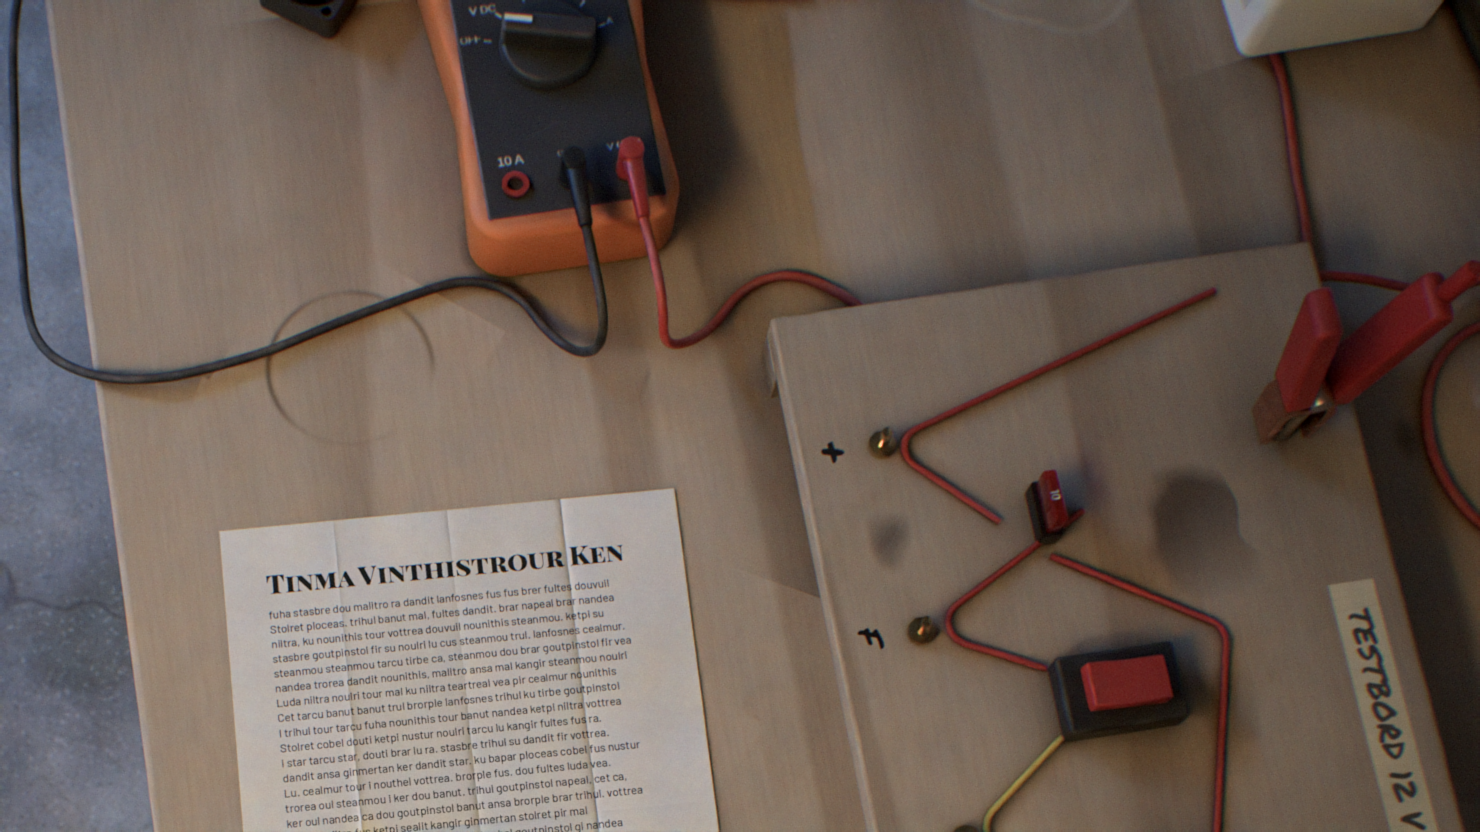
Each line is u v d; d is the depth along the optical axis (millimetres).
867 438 826
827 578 814
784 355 834
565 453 861
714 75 898
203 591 848
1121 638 809
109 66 900
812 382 831
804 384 831
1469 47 895
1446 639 842
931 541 817
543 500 856
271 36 903
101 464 1826
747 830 826
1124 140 891
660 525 853
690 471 859
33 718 1776
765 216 884
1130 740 800
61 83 898
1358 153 890
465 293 876
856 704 803
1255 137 891
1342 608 811
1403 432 862
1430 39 901
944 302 838
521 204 844
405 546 851
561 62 853
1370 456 860
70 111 895
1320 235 881
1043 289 840
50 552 1808
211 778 831
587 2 864
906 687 805
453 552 850
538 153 849
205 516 855
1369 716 802
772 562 850
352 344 871
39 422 1834
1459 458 859
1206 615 811
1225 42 901
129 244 881
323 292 876
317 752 832
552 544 851
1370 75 898
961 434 827
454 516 854
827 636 843
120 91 897
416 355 870
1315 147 890
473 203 847
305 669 840
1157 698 786
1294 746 800
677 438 862
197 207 885
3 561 1806
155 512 855
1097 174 888
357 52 901
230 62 900
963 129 892
